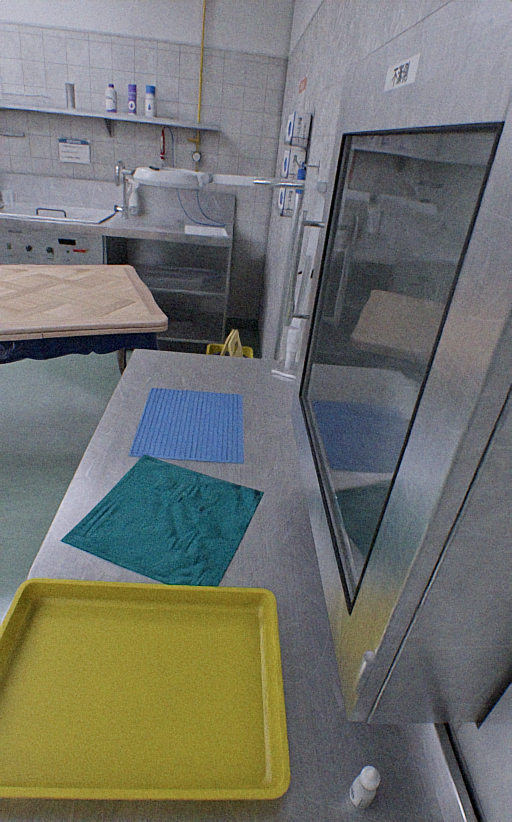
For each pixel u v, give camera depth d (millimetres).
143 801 462
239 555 767
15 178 3330
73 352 1868
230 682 579
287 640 642
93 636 611
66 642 599
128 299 2099
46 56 2998
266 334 3166
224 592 668
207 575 723
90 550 738
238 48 3035
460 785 463
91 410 2663
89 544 748
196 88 3138
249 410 1182
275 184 1169
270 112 3233
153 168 1206
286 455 1030
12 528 1837
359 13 1191
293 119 1836
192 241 2966
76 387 2870
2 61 2997
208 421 1112
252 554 772
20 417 2518
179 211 3508
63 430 2461
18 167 3320
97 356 3280
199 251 3664
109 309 1961
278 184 1166
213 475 941
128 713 533
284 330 2250
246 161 3383
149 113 3064
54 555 722
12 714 515
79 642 601
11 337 1702
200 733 523
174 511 837
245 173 3424
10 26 2906
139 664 586
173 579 709
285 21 2972
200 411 1147
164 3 2893
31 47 2969
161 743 509
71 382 2917
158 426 1069
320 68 1748
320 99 1700
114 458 952
